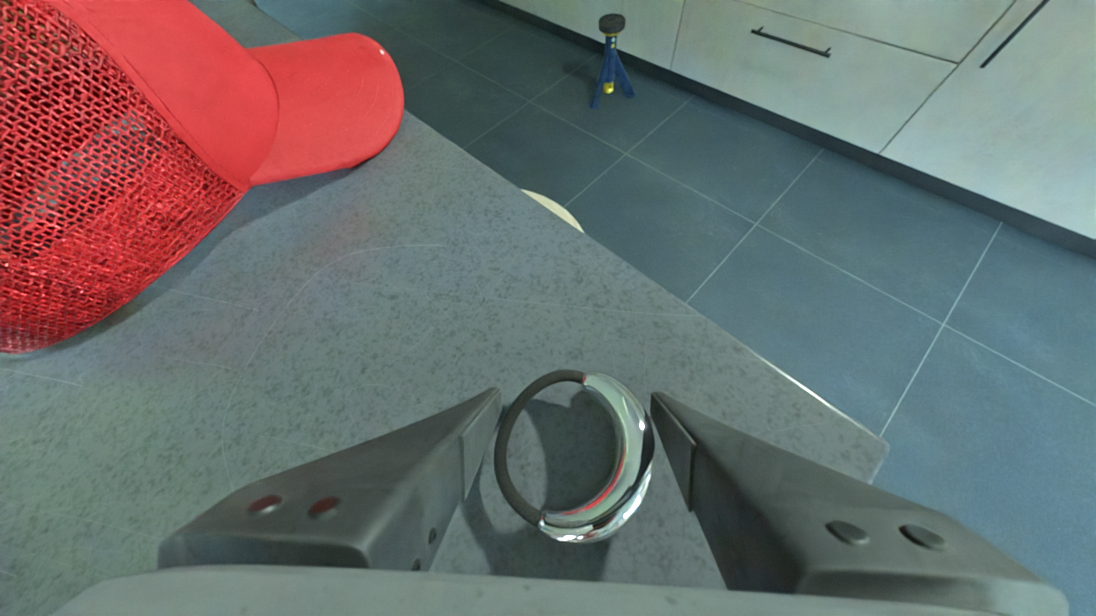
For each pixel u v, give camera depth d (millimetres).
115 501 136
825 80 1224
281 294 176
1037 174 1030
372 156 216
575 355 148
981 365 998
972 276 1123
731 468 71
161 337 170
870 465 121
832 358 1040
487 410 113
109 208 146
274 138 187
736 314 1128
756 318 1117
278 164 186
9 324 150
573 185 1450
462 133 1664
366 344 159
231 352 163
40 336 162
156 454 144
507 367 148
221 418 148
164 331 171
